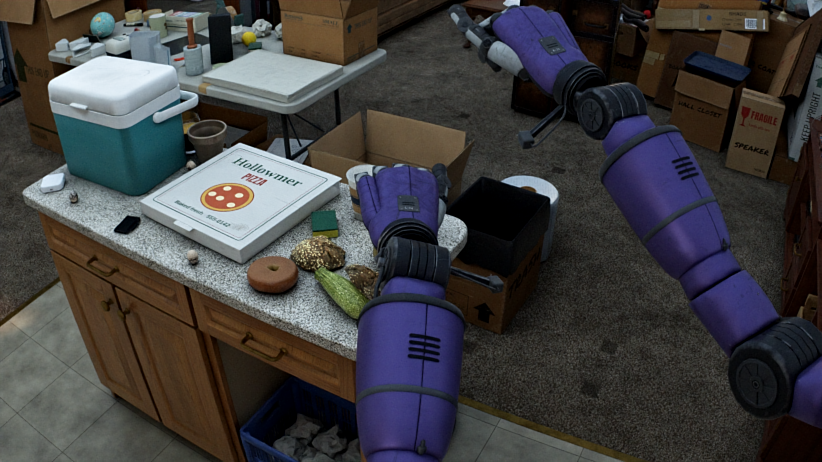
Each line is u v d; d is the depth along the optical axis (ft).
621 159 3.028
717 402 7.495
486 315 8.437
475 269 8.157
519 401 7.558
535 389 7.725
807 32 11.174
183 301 4.900
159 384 5.980
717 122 12.813
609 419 7.332
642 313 8.885
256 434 5.933
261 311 4.310
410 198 3.519
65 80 5.213
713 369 7.983
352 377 4.328
